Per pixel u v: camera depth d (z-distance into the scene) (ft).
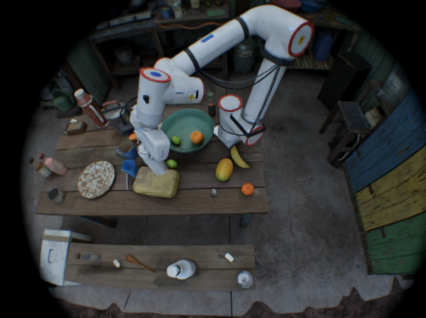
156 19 5.178
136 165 3.029
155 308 4.380
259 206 2.955
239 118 2.714
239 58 7.141
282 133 6.546
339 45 7.178
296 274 4.690
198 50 1.801
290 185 5.723
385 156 3.939
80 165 3.316
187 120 3.593
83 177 3.147
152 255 3.584
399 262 3.442
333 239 5.033
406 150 3.319
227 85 7.613
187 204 2.983
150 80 1.401
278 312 4.329
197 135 3.251
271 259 4.858
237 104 2.858
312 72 8.013
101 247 3.636
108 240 5.076
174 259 3.554
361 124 4.761
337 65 5.679
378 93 4.150
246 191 2.900
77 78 5.574
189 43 7.593
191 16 5.358
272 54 1.878
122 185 3.136
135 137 3.413
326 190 5.640
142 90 1.476
